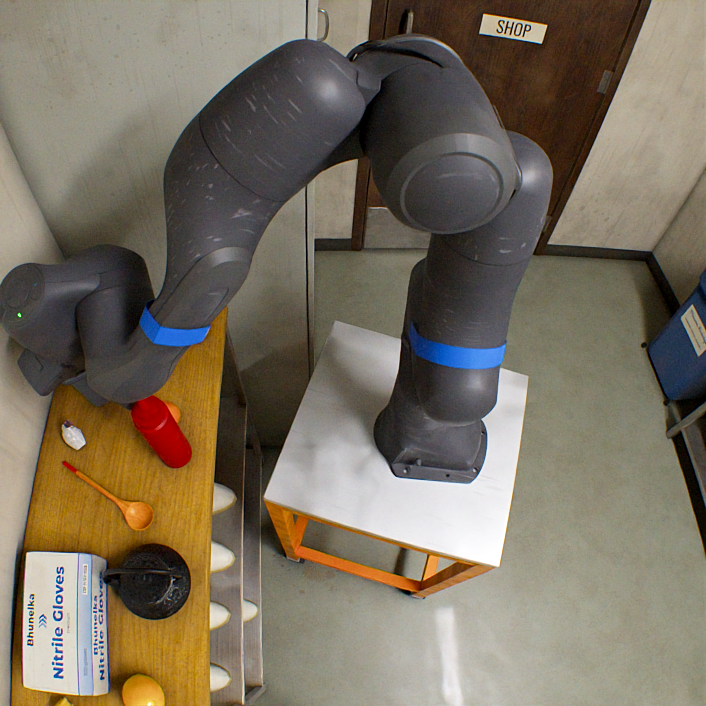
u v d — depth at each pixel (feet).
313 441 2.942
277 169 1.131
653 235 7.418
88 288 1.526
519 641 4.467
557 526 5.232
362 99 1.095
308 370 4.228
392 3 4.326
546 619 4.603
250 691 3.812
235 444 3.976
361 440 2.966
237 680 2.914
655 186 6.490
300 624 4.509
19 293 1.400
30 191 2.349
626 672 4.198
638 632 4.465
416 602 4.706
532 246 1.464
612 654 4.335
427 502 2.763
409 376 2.346
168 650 1.948
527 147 1.273
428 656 4.374
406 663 4.326
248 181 1.148
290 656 4.307
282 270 3.140
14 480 2.166
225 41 1.836
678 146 5.817
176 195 1.207
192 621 2.045
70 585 1.881
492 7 4.347
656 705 3.928
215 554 3.271
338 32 4.591
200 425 2.643
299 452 2.895
